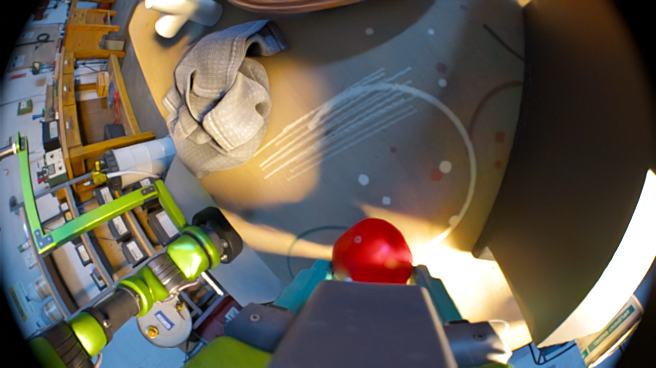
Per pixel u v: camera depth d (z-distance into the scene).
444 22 0.097
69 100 0.584
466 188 0.133
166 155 1.112
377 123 0.140
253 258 0.494
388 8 0.106
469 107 0.114
